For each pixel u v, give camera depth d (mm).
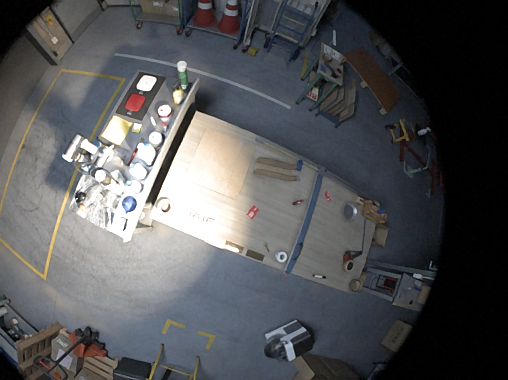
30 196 2414
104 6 2608
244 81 2521
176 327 2295
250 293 2326
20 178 2434
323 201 1601
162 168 2165
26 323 2107
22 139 2481
